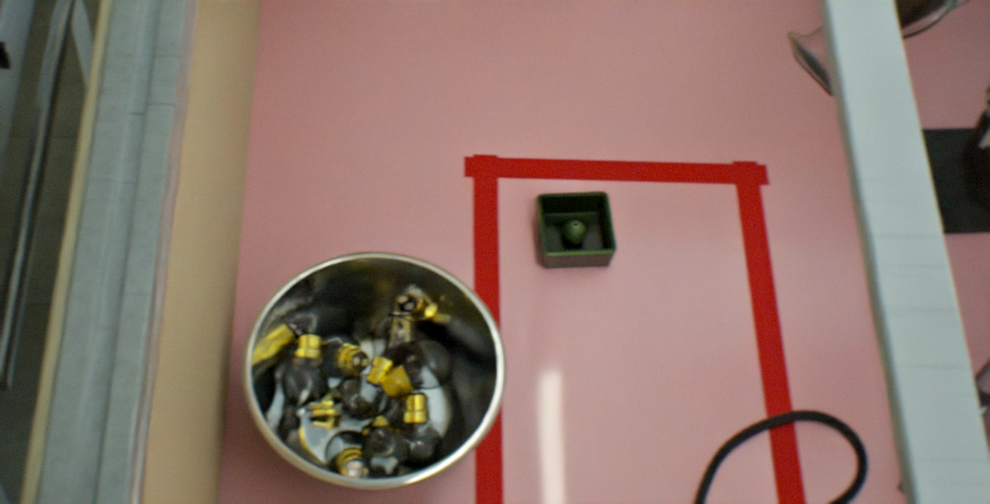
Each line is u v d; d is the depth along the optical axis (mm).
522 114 1752
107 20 852
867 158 793
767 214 1685
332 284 1534
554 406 1554
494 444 1530
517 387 1565
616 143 1733
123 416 722
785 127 1750
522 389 1563
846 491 1501
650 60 1799
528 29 1821
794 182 1709
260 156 1713
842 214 1688
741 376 1577
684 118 1754
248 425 1535
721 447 1524
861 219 779
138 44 855
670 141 1736
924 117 1762
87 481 714
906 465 705
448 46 1804
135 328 748
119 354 740
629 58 1800
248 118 1710
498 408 1438
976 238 1674
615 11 1839
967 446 706
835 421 1541
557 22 1827
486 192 1693
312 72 1779
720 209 1688
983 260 1659
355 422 1539
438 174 1705
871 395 1568
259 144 1722
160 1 861
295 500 1493
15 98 1743
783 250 1661
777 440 1539
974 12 1850
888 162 792
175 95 826
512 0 1845
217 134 1404
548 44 1809
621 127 1745
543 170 1710
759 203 1693
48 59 1688
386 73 1780
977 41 1825
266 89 1764
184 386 1214
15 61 1739
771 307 1622
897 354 731
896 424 720
